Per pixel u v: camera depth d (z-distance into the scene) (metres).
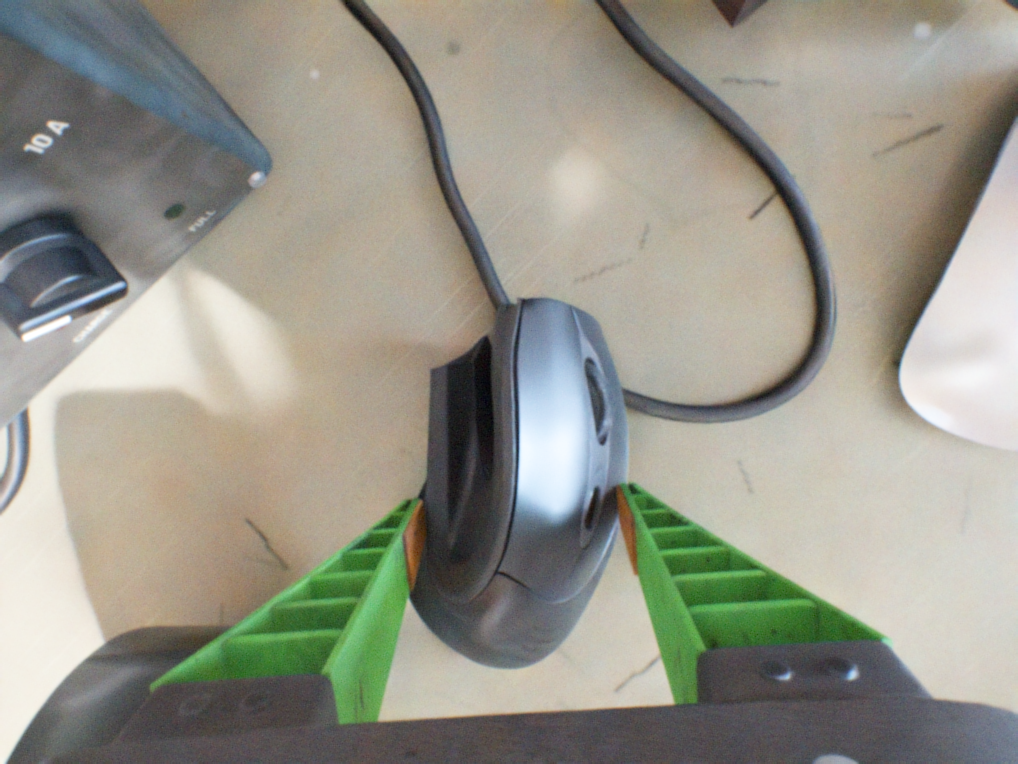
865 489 0.216
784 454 0.219
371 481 0.235
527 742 0.079
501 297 0.222
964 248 0.193
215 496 0.242
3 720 0.256
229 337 0.239
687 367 0.221
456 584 0.175
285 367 0.237
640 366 0.223
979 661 0.215
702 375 0.221
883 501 0.216
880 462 0.215
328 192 0.232
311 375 0.236
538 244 0.225
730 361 0.219
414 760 0.078
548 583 0.169
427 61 0.226
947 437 0.213
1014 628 0.213
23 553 0.252
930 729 0.077
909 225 0.211
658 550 0.154
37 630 0.252
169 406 0.243
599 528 0.182
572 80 0.221
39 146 0.148
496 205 0.226
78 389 0.246
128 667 0.174
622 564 0.226
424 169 0.228
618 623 0.227
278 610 0.133
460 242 0.228
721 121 0.212
